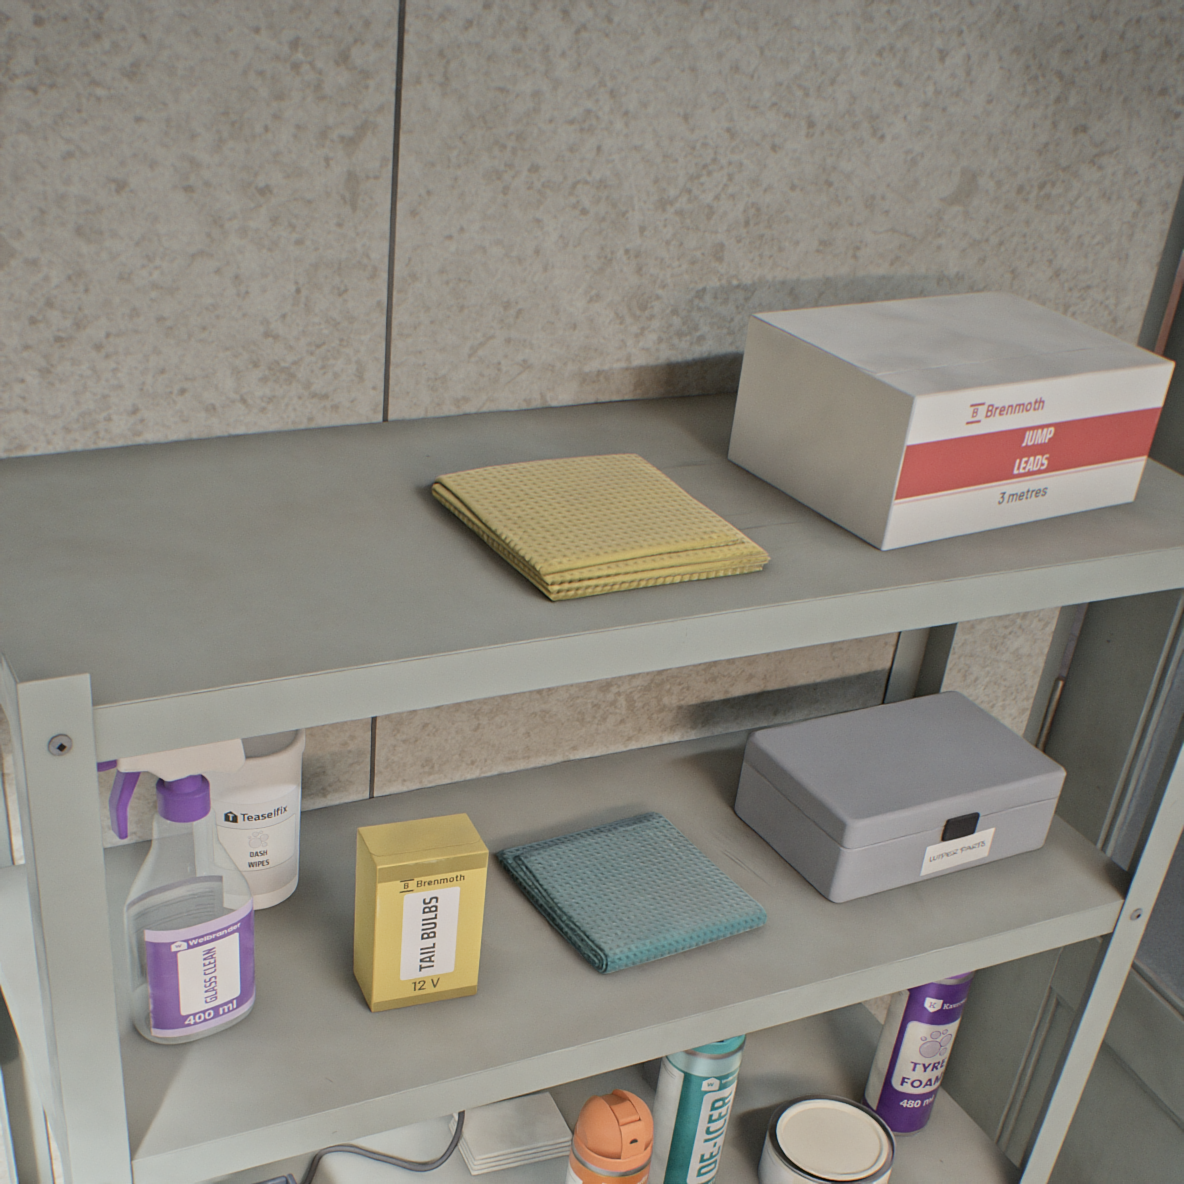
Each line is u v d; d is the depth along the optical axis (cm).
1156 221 133.9
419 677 86.8
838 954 120.2
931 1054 148.8
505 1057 108.0
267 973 112.8
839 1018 168.2
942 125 119.6
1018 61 119.3
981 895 127.9
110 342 102.1
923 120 118.7
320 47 97.4
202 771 97.0
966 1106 189.0
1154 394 108.5
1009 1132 183.4
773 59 110.7
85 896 84.9
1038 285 132.3
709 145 112.4
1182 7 122.8
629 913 118.7
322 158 101.3
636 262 115.2
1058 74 121.4
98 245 98.3
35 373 101.1
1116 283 135.9
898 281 126.0
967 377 100.6
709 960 118.3
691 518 99.3
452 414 115.7
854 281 124.2
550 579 92.1
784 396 106.3
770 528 103.9
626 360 119.4
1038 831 132.3
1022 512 107.8
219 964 103.8
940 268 127.0
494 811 131.5
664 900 120.4
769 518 105.2
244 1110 101.9
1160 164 130.6
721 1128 139.1
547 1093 152.5
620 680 136.7
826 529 104.6
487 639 88.3
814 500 106.5
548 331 115.3
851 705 150.7
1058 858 133.2
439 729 131.2
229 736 83.6
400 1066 106.4
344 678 84.7
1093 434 107.4
